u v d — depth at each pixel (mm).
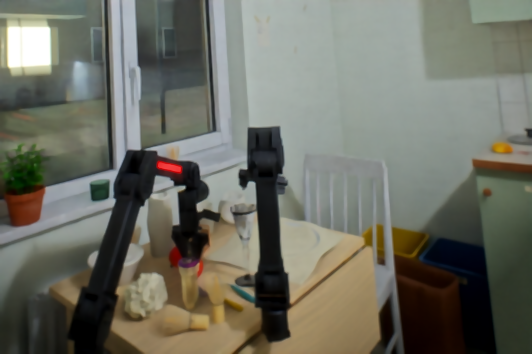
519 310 1619
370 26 2656
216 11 2182
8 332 1248
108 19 1775
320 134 2577
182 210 1268
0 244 1232
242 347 1043
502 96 2166
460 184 2289
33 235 1328
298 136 2410
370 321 1360
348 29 2755
